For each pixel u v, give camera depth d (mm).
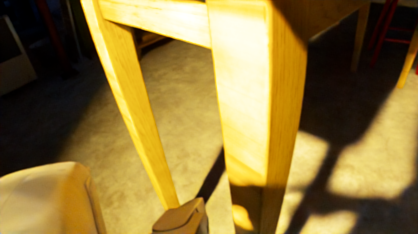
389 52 1679
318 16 201
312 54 1776
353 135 1075
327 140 1080
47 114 1590
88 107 1583
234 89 192
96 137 1320
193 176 1032
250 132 203
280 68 164
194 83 1640
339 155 998
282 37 152
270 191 248
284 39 155
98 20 367
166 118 1377
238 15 152
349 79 1451
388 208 762
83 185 71
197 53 2022
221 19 165
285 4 141
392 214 742
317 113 1239
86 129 1391
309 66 1637
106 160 1168
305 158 1019
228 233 807
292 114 207
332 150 1028
